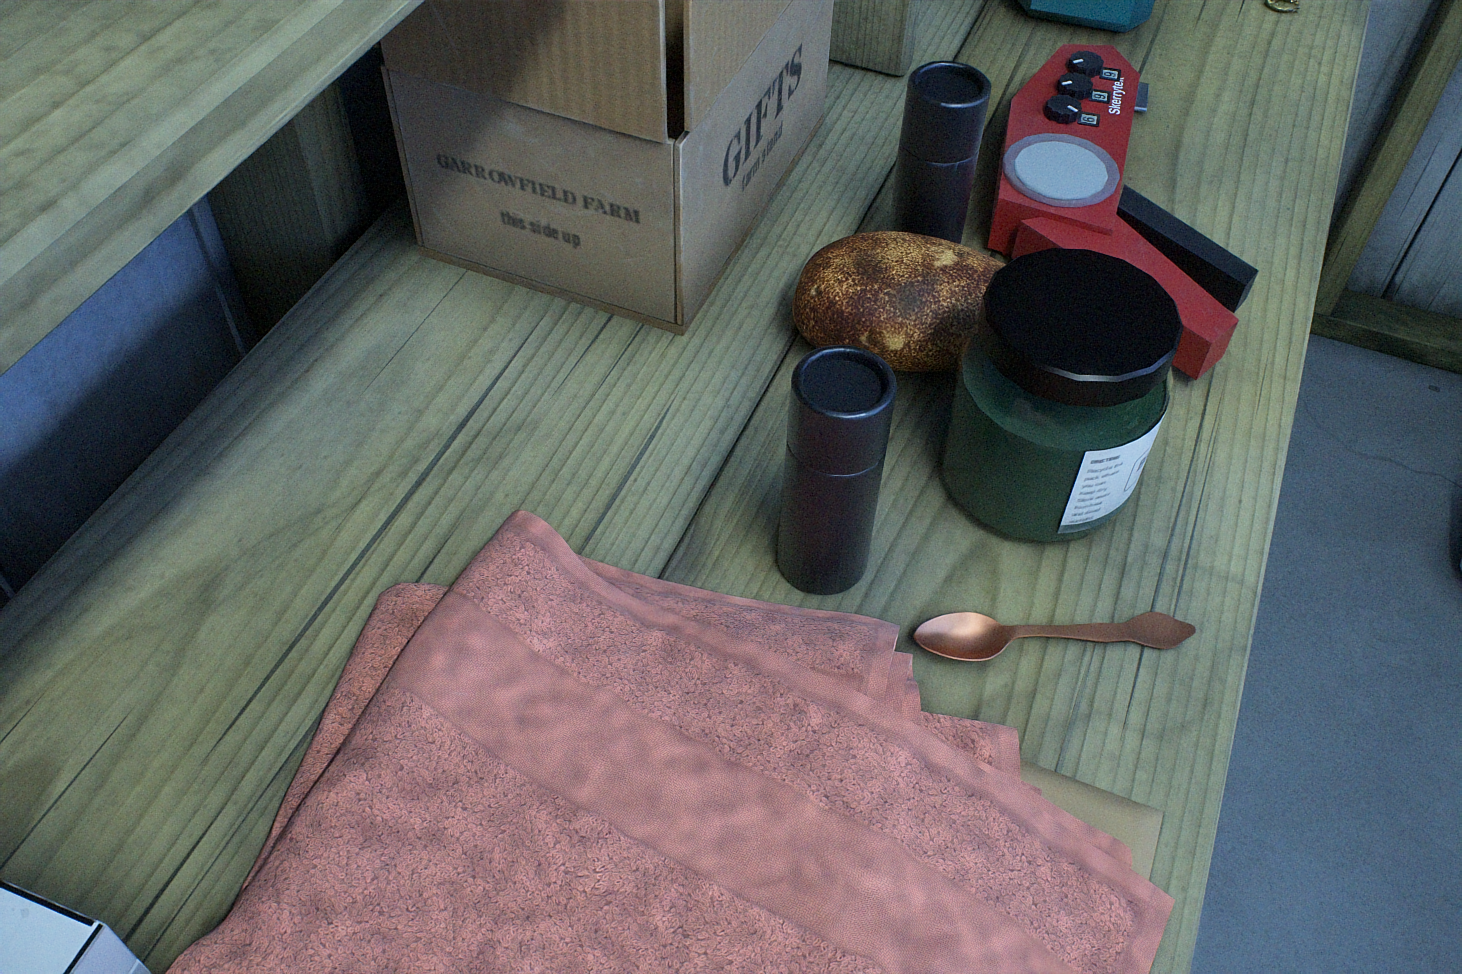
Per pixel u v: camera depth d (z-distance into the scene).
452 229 0.638
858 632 0.494
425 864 0.412
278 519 0.549
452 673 0.453
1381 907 1.337
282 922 0.392
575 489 0.563
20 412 0.614
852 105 0.757
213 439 0.578
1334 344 1.890
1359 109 1.718
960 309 0.573
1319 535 1.656
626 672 0.462
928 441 0.585
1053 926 0.426
